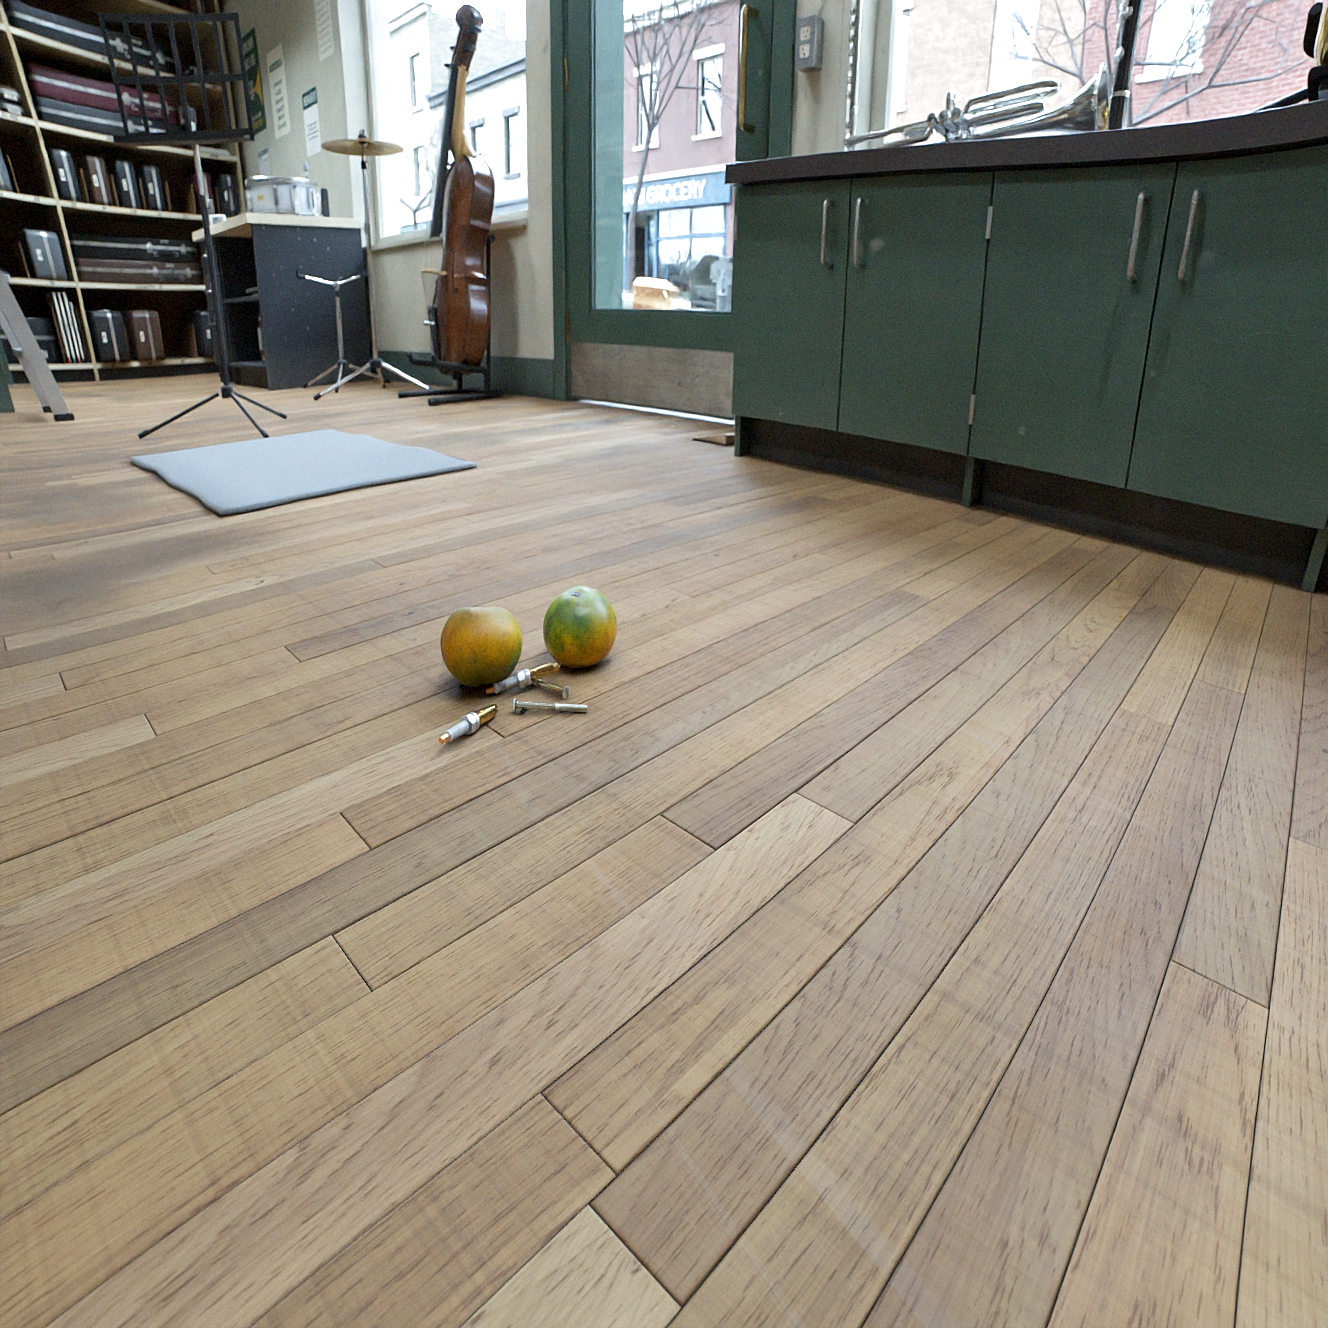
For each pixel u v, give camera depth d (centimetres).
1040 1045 38.2
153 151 471.5
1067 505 144.7
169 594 96.2
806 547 121.9
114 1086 33.8
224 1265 27.4
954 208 139.9
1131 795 59.8
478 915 46.4
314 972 41.2
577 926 45.9
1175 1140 33.0
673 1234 29.8
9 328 281.4
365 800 56.7
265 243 352.7
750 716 70.7
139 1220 28.7
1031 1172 32.0
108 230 491.7
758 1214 30.7
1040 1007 40.6
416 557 111.9
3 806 53.1
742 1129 34.2
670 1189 31.5
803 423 176.8
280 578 102.6
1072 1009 40.3
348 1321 26.1
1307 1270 28.3
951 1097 35.6
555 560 111.5
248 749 62.2
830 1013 40.5
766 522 135.1
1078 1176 31.7
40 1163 30.5
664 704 72.4
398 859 50.7
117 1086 33.8
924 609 98.1
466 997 40.5
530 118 284.8
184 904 45.1
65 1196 29.4
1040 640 90.1
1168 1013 39.8
